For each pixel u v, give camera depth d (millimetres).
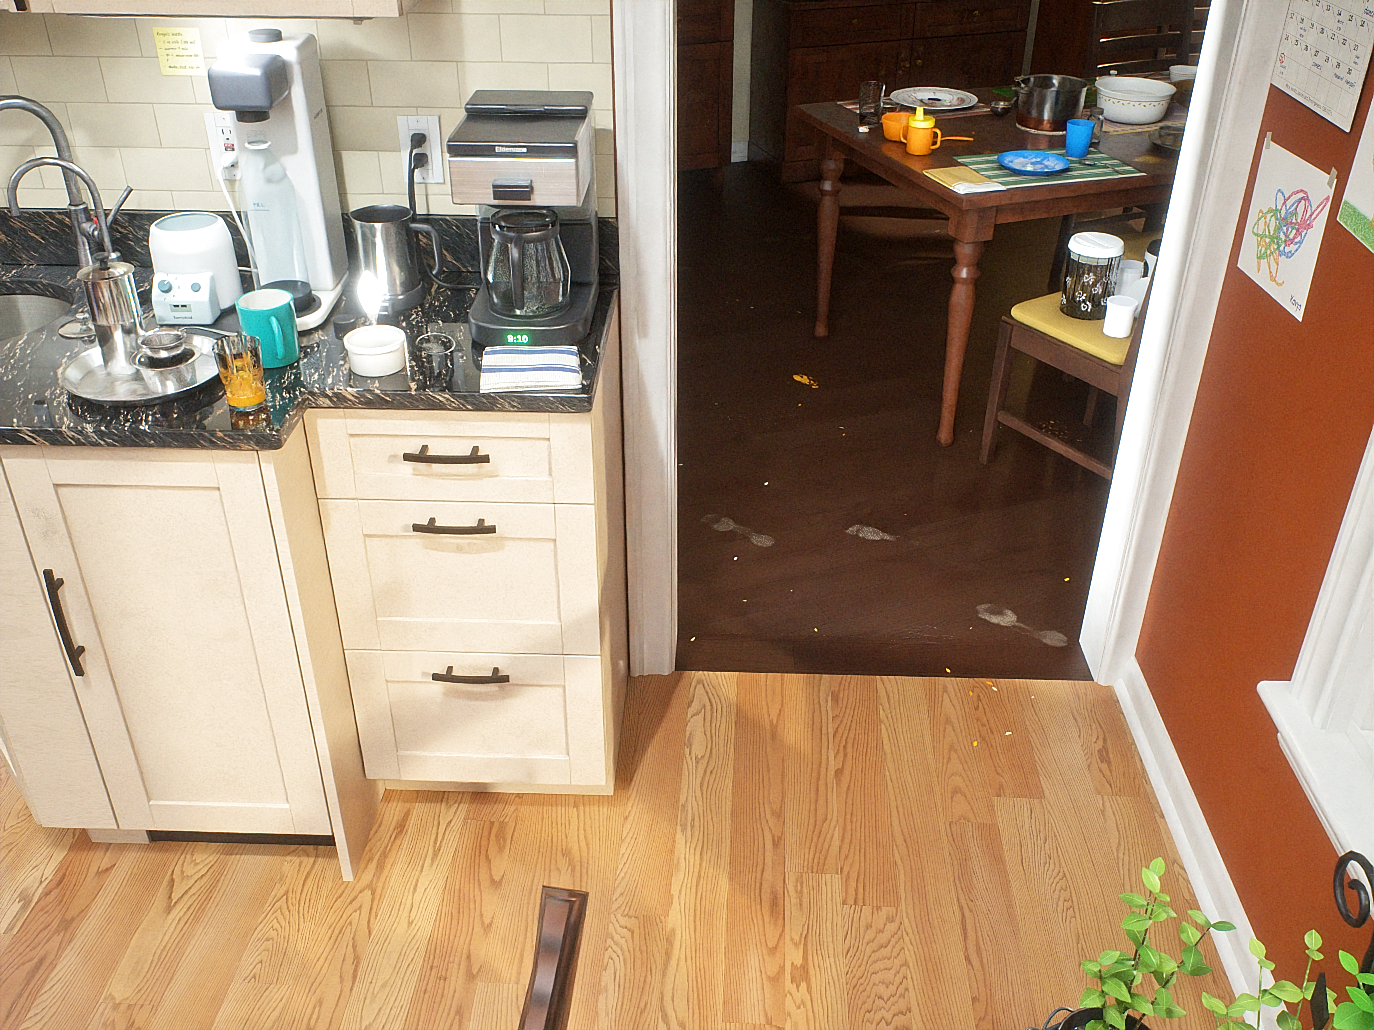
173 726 2065
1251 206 2112
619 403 2370
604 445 2093
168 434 1741
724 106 5428
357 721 2215
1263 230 2062
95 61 2099
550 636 2104
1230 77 2063
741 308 4494
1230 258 2197
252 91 1833
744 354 4158
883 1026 1989
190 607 1937
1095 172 3328
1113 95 3699
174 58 2091
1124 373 3029
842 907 2191
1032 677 2732
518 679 2154
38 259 2272
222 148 2163
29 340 1992
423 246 2236
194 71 2101
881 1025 1990
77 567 1896
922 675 2736
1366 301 1725
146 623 1956
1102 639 2671
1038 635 2861
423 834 2331
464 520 1990
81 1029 1975
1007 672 2746
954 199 3181
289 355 1912
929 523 3267
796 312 4466
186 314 2035
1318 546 1849
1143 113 3697
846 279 4742
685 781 2453
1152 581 2560
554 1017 808
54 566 1895
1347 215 1783
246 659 1987
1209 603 2258
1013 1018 2002
